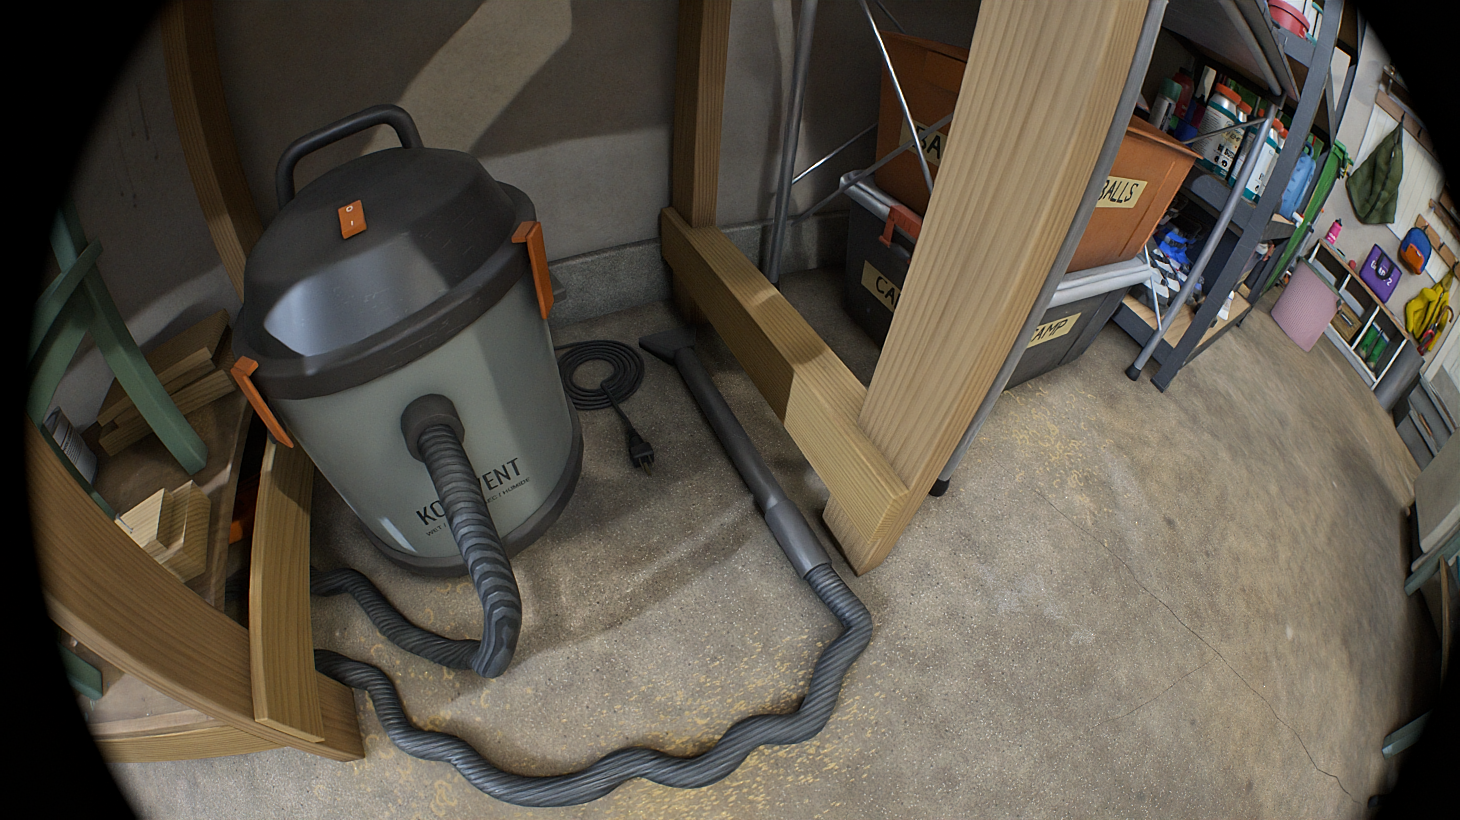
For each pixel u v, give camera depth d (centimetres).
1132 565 61.0
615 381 74.7
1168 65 99.1
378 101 43.2
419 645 43.3
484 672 38.5
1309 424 94.8
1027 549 62.2
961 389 34.6
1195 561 61.6
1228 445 81.6
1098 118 19.5
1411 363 100.7
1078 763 42.5
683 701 47.0
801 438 56.0
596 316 85.5
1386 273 107.0
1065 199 23.4
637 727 44.6
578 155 64.8
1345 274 148.0
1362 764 26.9
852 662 49.6
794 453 69.7
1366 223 121.8
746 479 63.3
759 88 69.2
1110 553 62.3
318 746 29.0
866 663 51.2
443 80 46.5
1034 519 65.5
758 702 47.7
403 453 34.2
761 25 60.7
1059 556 61.6
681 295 84.7
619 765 39.2
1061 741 44.6
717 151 63.3
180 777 21.4
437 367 32.1
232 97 28.4
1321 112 52.1
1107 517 66.6
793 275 99.2
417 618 48.0
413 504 38.5
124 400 28.0
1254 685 45.8
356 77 39.0
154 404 24.8
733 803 40.3
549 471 51.0
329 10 30.0
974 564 60.3
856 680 49.9
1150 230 67.4
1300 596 55.8
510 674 46.1
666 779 39.2
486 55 47.1
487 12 42.7
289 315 24.2
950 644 53.0
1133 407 85.0
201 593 24.9
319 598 46.2
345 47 35.1
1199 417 86.4
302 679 29.9
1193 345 79.4
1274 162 54.8
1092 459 74.3
